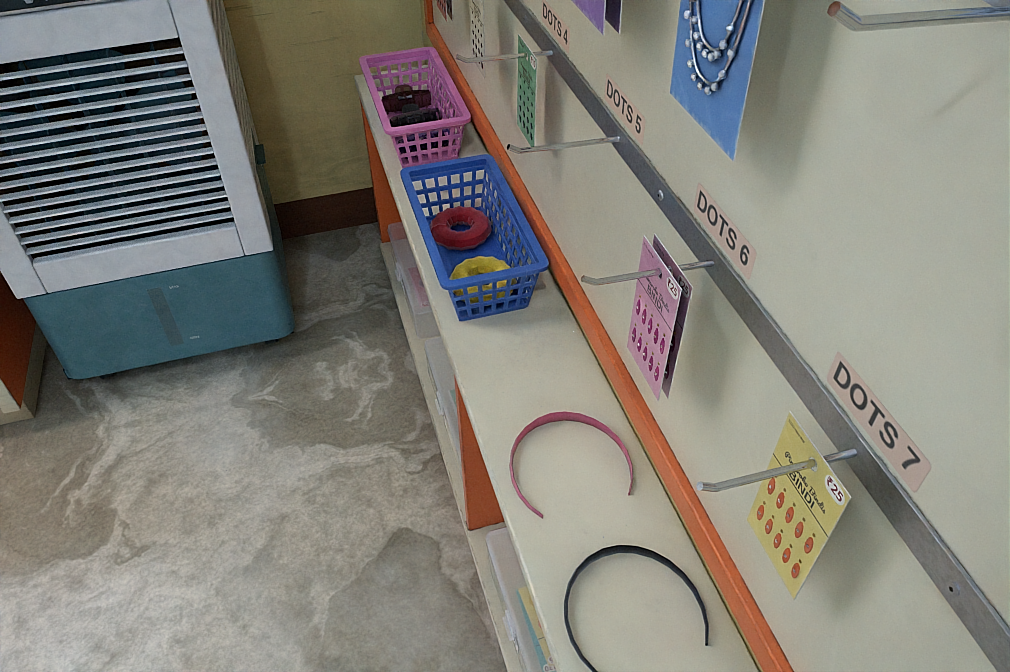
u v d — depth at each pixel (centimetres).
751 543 60.7
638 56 61.8
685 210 59.2
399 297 158.1
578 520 78.0
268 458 140.0
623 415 87.4
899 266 38.4
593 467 82.5
